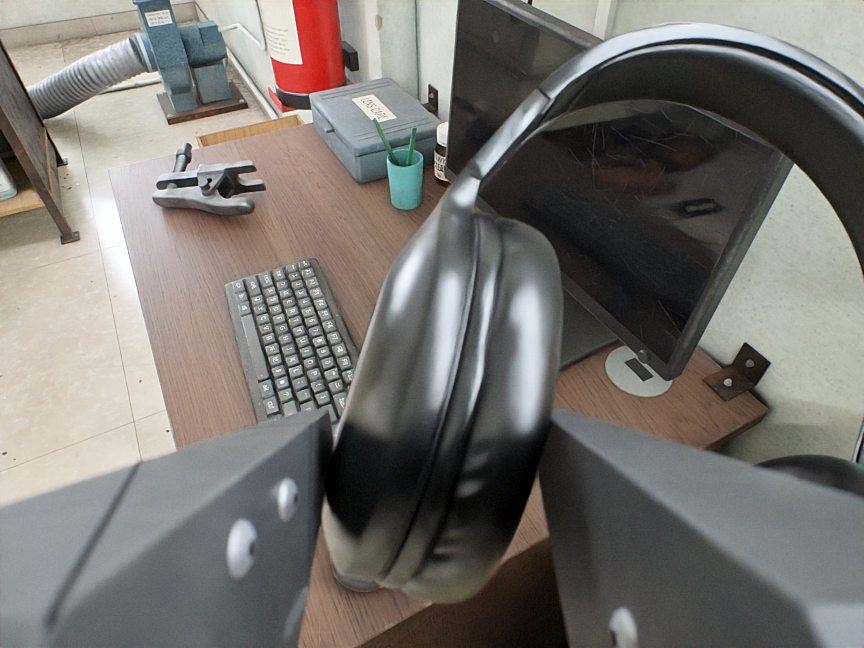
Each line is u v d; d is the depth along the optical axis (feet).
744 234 1.341
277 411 1.955
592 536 0.264
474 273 0.367
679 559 0.170
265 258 2.626
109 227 6.832
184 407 2.041
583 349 2.195
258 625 0.239
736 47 0.534
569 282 1.954
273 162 3.217
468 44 2.035
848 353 1.768
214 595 0.191
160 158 3.239
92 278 6.189
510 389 0.330
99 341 5.548
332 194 2.996
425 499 0.324
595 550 0.259
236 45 9.250
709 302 1.487
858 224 0.601
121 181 3.070
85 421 4.901
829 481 0.480
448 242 0.382
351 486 0.337
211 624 0.188
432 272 0.356
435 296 0.345
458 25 2.052
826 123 0.558
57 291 6.041
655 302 1.638
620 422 2.008
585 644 0.277
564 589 0.321
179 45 7.882
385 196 2.986
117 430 4.840
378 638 1.553
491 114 2.044
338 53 3.740
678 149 1.415
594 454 0.260
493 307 0.353
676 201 1.468
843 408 1.846
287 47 3.567
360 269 2.576
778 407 2.074
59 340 5.553
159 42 7.745
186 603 0.169
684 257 1.500
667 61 0.530
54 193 6.635
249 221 2.825
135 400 5.059
